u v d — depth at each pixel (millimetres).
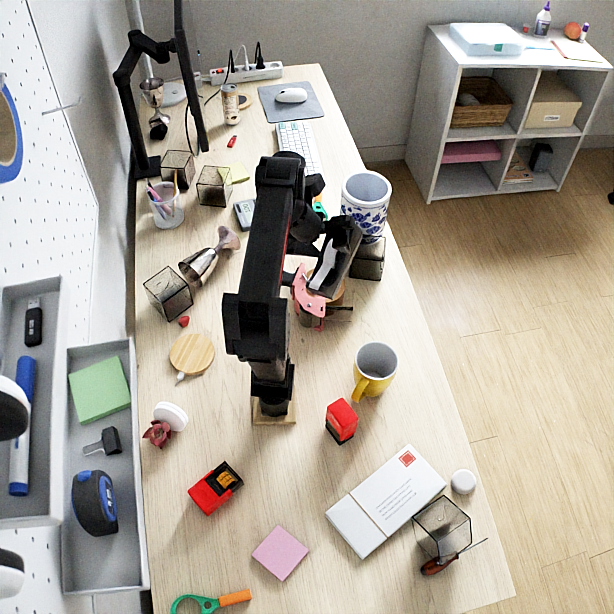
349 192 1292
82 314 804
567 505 1637
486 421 1828
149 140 1586
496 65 1835
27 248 601
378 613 851
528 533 1592
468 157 2282
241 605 862
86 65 1086
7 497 409
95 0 1212
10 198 560
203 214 1394
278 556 904
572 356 1972
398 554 911
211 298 1238
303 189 810
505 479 1703
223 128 1611
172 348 1150
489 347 2001
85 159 1024
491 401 1872
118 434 641
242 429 1056
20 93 608
